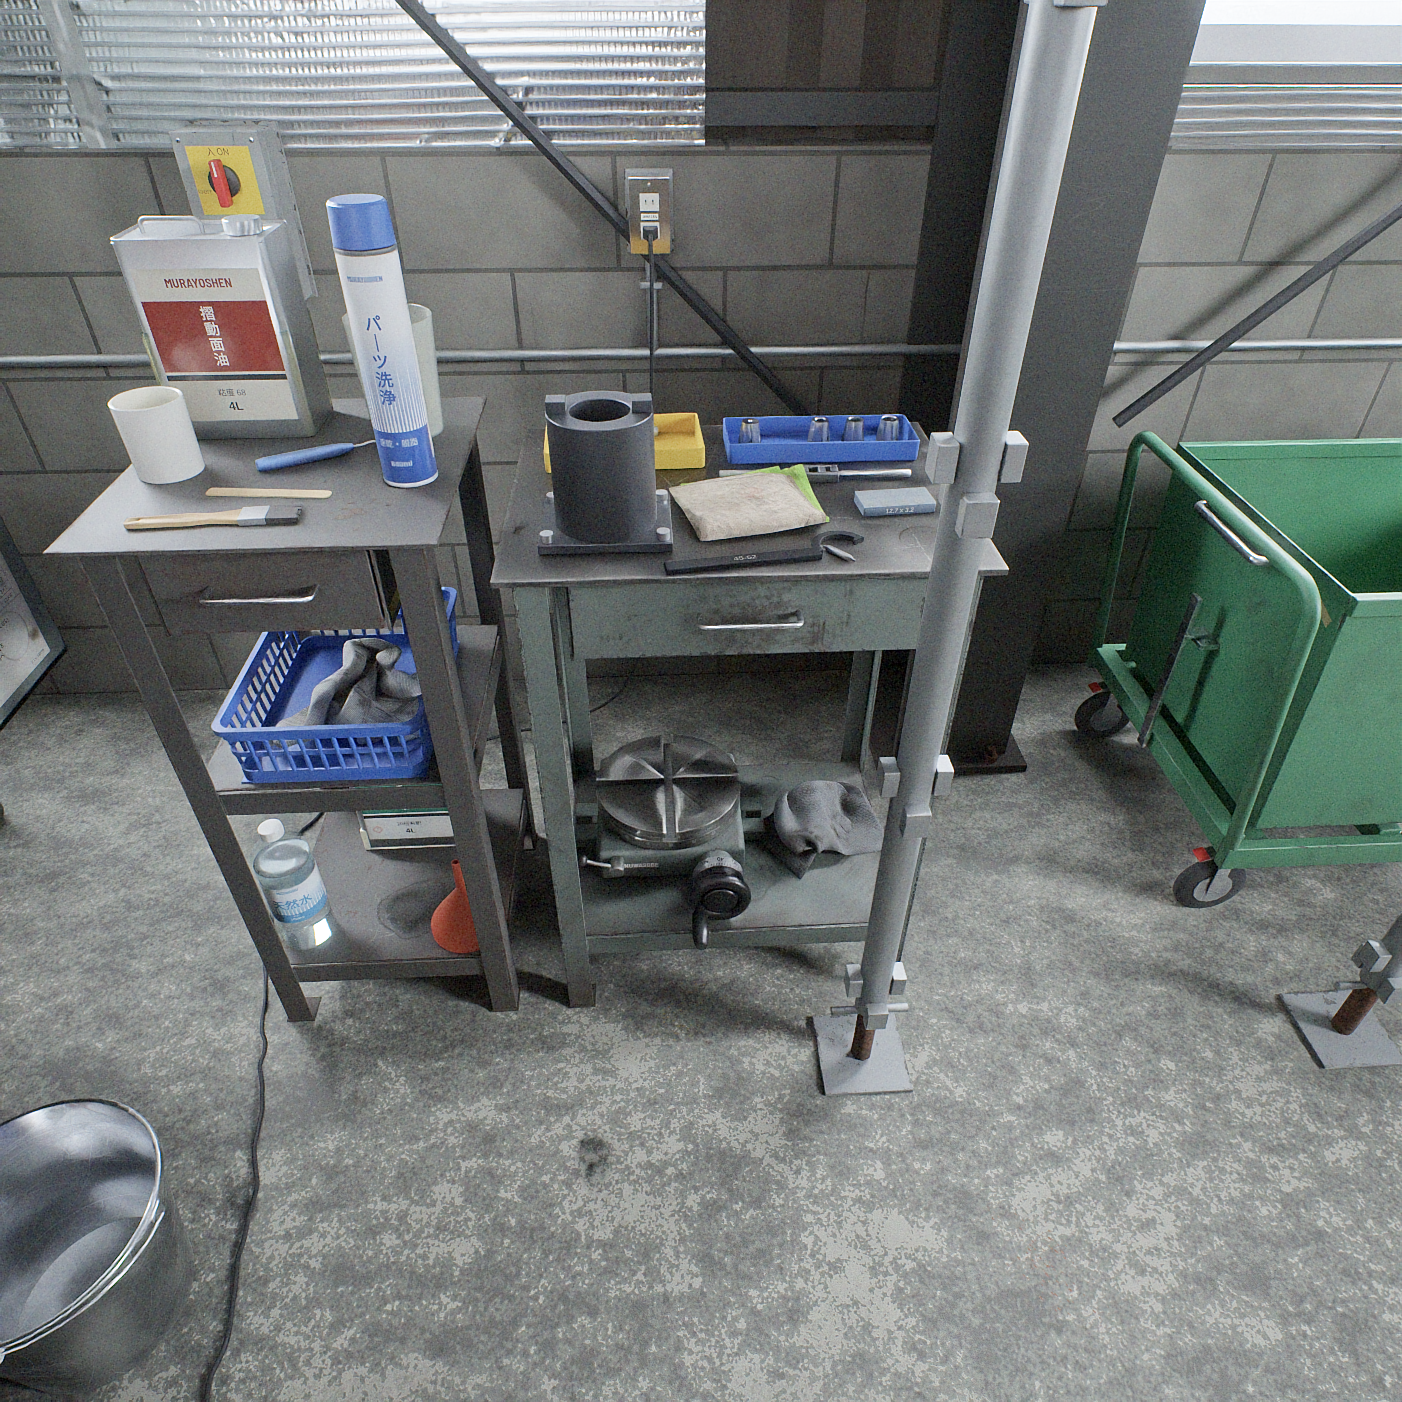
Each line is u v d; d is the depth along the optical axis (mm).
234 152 1592
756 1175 1438
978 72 1653
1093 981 1716
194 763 1275
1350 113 1744
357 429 1332
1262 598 1607
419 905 1661
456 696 1245
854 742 1883
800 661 2443
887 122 1721
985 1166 1450
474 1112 1514
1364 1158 1464
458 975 1718
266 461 1209
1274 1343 1266
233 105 1633
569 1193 1415
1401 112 1748
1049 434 1699
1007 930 1806
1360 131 1763
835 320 1918
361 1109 1516
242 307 1196
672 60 1631
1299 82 1749
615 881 1653
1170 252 1876
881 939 1373
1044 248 809
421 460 1173
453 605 1513
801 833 1648
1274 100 1724
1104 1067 1582
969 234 1816
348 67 1610
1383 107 1741
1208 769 1880
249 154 1595
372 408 1130
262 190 1629
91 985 1697
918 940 1786
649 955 1755
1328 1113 1521
